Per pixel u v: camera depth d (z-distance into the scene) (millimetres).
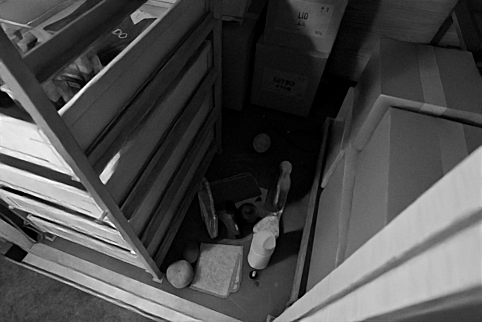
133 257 755
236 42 1088
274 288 880
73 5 751
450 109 660
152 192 703
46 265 952
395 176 509
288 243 971
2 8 601
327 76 1565
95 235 698
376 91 724
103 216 482
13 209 779
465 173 134
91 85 395
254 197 1078
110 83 432
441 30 1206
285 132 1292
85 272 894
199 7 666
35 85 281
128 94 491
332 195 807
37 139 359
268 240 779
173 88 660
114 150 454
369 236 501
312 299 351
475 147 557
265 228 962
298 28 1066
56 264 955
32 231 975
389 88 699
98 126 438
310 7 996
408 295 134
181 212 951
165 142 667
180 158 838
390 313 143
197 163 1024
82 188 599
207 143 1078
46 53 300
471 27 974
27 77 271
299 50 1117
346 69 1502
